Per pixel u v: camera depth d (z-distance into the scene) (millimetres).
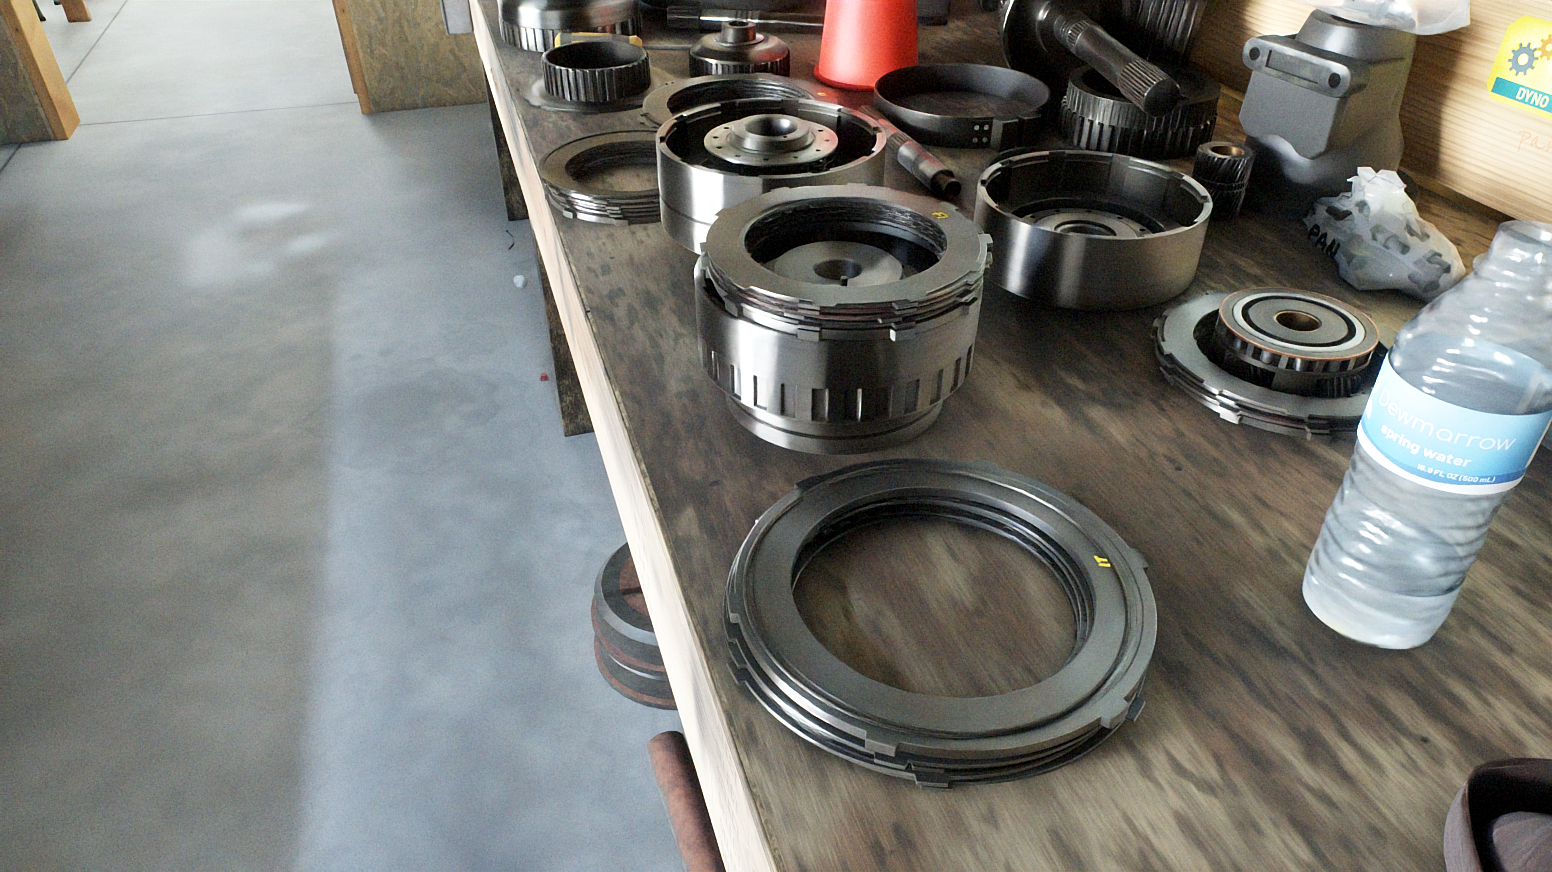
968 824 433
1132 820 434
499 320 2651
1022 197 890
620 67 1159
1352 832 431
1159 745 465
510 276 2848
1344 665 503
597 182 989
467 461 2170
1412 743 467
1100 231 853
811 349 579
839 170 757
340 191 3318
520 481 2116
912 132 1072
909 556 565
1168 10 1118
